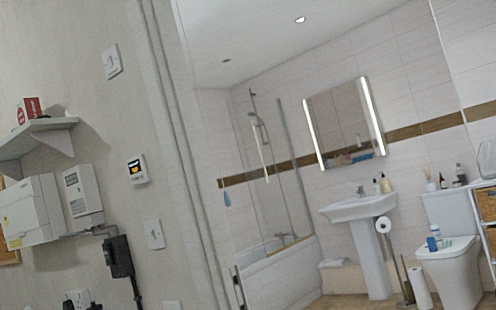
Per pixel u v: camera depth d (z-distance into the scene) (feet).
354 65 12.914
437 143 11.624
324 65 13.576
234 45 11.435
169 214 4.152
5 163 6.190
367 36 12.537
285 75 14.595
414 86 11.836
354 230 12.578
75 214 5.011
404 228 12.525
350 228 12.692
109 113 4.620
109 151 4.714
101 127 4.760
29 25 5.597
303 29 11.630
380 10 11.759
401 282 11.410
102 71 4.607
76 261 5.562
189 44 10.464
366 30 12.534
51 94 5.437
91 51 4.700
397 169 12.442
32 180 5.433
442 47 10.406
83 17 4.720
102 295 5.223
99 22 4.527
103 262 5.106
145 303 4.623
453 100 11.228
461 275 9.872
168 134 3.937
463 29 10.062
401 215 12.534
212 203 4.057
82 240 5.382
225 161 15.305
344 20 11.795
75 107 5.081
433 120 11.618
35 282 6.543
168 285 4.307
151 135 4.182
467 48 10.057
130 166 4.387
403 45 11.893
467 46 10.052
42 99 5.619
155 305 4.503
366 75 12.705
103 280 5.160
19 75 5.989
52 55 5.291
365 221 12.387
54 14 5.132
